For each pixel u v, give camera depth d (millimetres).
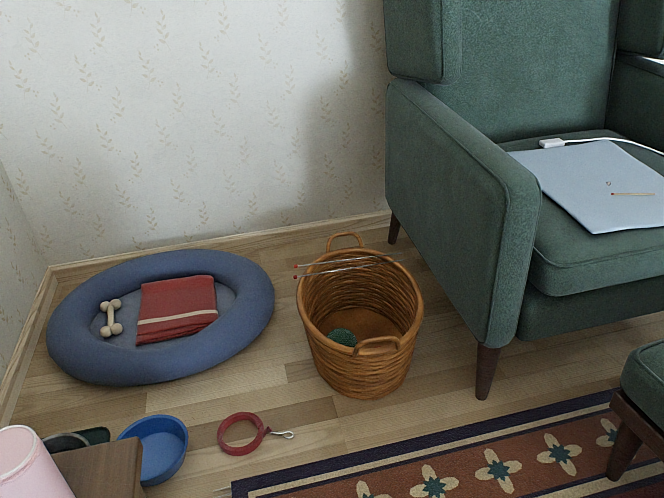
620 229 1031
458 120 1117
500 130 1467
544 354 1361
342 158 1750
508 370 1323
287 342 1450
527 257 961
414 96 1277
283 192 1768
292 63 1541
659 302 1142
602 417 1183
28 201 1582
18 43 1347
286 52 1519
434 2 1130
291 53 1524
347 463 1123
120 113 1505
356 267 1377
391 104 1381
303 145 1692
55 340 1351
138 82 1470
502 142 1486
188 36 1435
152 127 1548
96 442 1202
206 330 1359
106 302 1511
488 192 931
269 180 1732
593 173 1231
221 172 1677
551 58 1419
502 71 1406
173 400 1299
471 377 1311
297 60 1539
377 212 1895
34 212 1605
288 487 1083
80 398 1318
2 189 1476
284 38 1497
